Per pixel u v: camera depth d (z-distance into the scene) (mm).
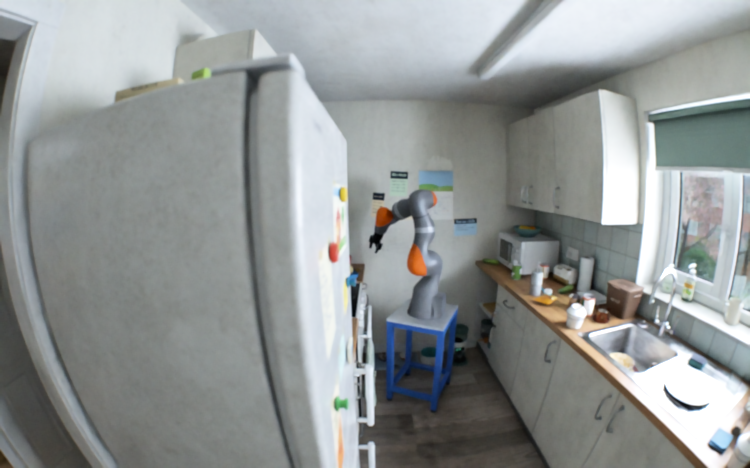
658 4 519
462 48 1347
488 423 1683
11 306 651
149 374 335
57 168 291
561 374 1192
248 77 288
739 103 465
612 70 1235
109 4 424
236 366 327
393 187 2542
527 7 865
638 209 1253
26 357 674
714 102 622
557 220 2174
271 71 297
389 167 2519
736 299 602
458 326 2569
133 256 308
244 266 308
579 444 901
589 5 724
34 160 288
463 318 2711
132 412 352
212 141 288
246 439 348
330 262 495
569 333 1187
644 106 1106
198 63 800
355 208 2571
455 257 2625
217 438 350
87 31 388
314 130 366
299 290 313
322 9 985
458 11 984
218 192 296
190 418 346
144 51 634
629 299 1167
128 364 335
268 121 286
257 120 291
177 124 285
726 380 455
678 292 1039
